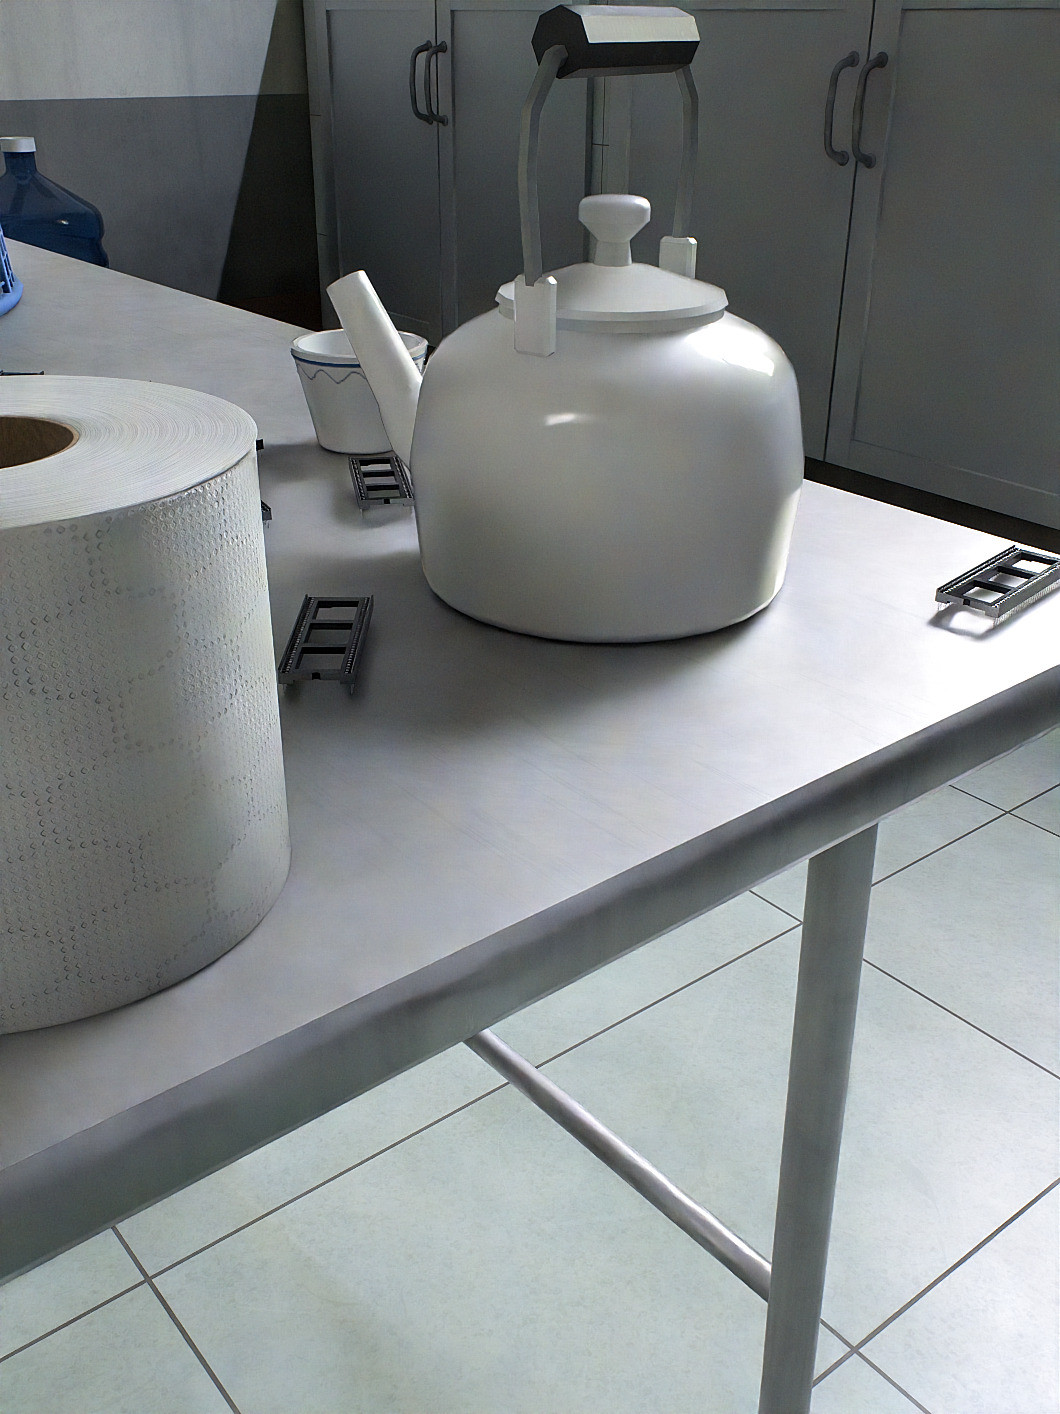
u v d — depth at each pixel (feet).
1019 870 4.117
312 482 1.857
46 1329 2.657
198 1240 2.850
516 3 7.944
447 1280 2.763
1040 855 4.192
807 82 6.569
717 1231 2.264
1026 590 1.451
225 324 2.812
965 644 1.386
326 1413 2.501
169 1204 2.936
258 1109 0.836
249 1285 2.750
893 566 1.584
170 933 0.871
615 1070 3.317
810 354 6.995
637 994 3.577
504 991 0.949
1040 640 1.396
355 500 1.789
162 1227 2.880
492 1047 2.668
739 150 6.998
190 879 0.870
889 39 6.141
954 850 4.213
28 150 8.296
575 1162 3.050
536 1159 3.057
